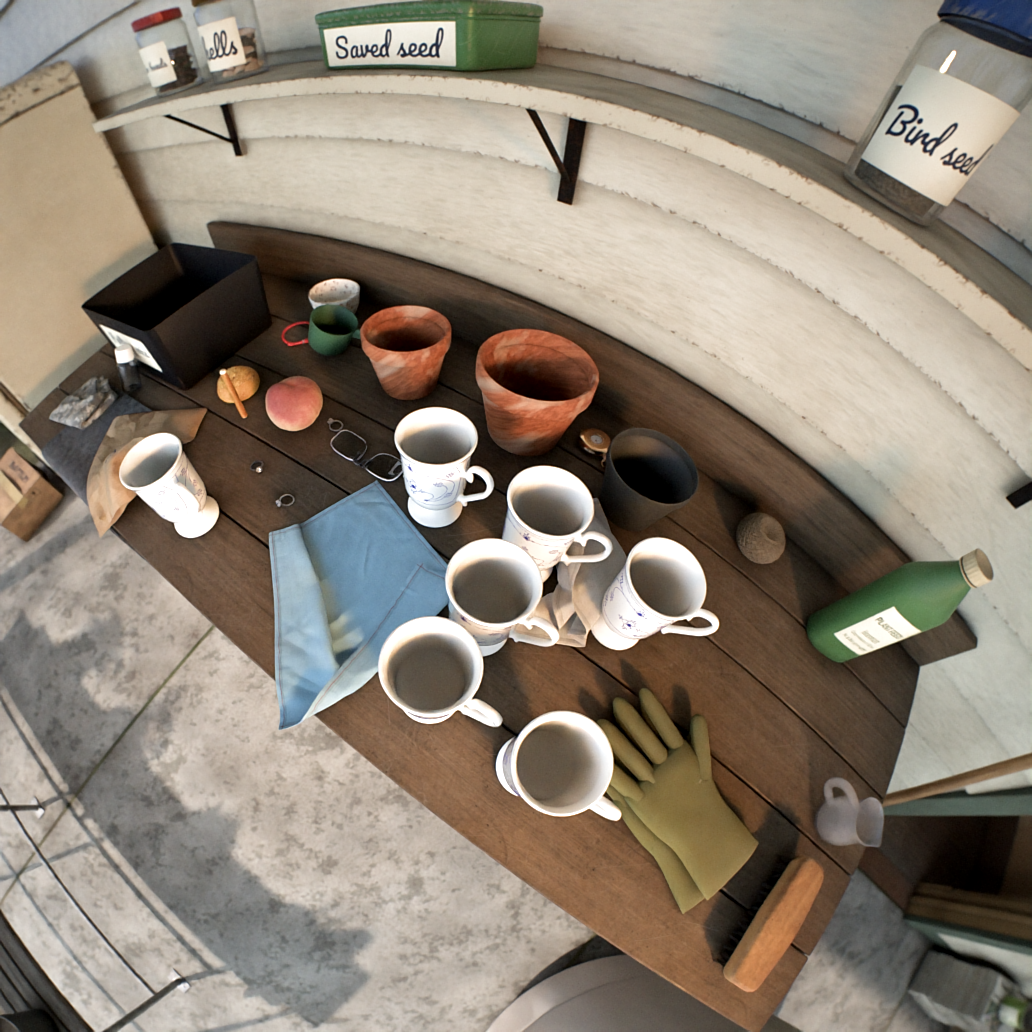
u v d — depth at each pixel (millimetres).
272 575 549
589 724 341
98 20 286
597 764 347
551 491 439
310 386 561
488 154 364
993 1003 488
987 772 333
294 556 548
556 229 419
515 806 449
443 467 423
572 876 421
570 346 482
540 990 955
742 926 367
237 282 581
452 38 167
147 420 649
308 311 717
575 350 480
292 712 498
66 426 687
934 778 535
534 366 533
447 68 196
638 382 516
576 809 322
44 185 520
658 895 403
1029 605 245
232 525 579
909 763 579
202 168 599
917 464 299
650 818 407
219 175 601
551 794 404
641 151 267
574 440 579
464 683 435
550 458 572
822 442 397
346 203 550
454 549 541
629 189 313
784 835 400
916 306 194
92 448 656
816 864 343
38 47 349
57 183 537
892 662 440
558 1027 746
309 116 410
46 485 1622
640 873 413
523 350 515
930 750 518
